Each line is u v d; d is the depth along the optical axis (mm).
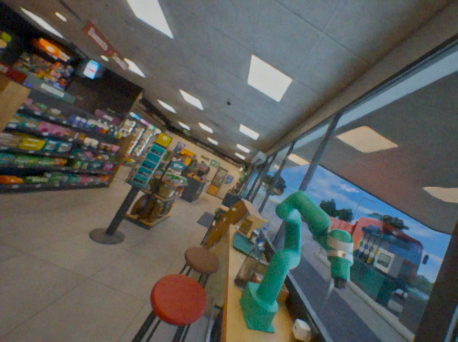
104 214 2627
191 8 1694
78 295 1364
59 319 1163
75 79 5422
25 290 1223
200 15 1720
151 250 2363
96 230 2162
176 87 4036
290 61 1708
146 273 1929
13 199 1991
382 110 1836
